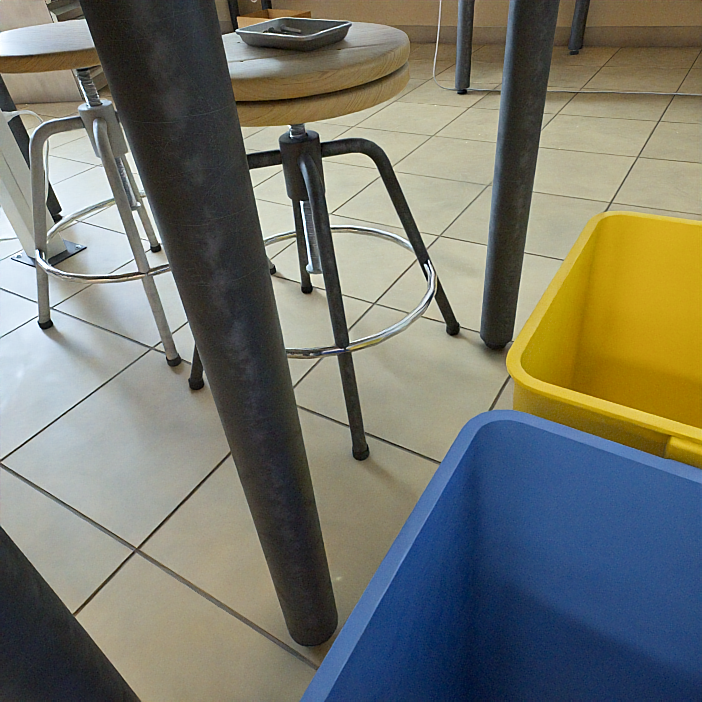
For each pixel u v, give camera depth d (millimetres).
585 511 351
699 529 314
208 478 860
